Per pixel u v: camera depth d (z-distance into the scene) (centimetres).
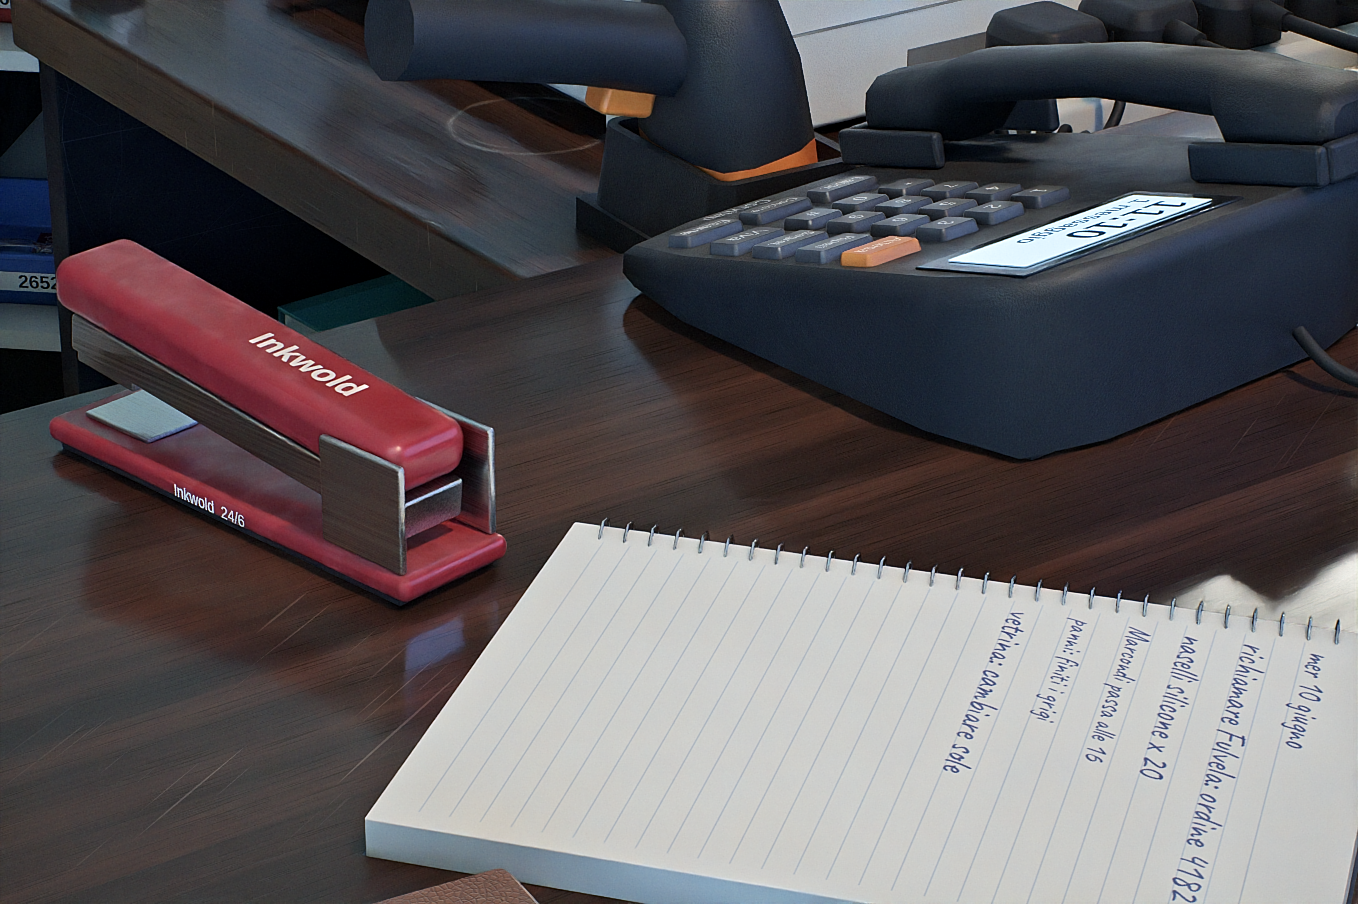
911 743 75.9
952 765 75.0
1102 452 92.4
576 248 119.1
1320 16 129.9
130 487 89.9
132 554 86.3
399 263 123.6
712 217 104.1
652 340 99.2
